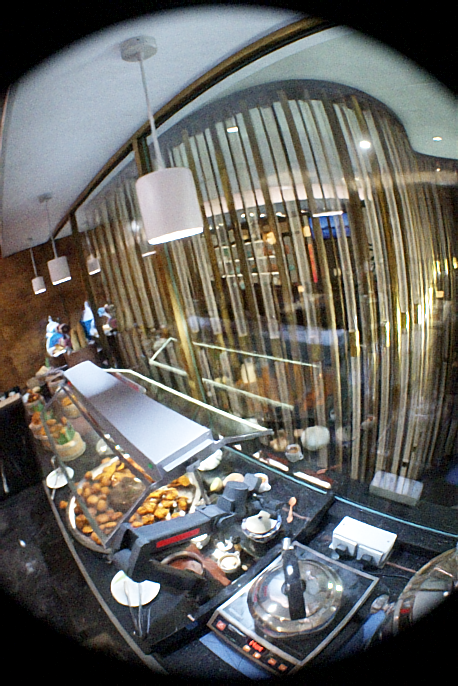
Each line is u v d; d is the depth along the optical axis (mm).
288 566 465
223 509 706
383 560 650
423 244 1292
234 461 1297
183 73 611
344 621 459
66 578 1479
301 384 1230
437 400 2632
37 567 1533
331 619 425
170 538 550
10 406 2415
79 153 993
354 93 809
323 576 499
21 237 2084
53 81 424
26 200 1271
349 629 481
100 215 1936
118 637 1034
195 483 1129
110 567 796
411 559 633
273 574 538
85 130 803
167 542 544
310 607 426
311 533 870
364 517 827
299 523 845
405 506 799
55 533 1943
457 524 619
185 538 581
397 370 1203
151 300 1792
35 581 1384
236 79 704
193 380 1334
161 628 554
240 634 503
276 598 466
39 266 2855
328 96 860
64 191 1434
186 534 584
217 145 1019
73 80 463
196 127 1027
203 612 580
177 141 1142
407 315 1158
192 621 551
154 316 1820
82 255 2055
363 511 853
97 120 762
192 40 440
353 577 589
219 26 391
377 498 884
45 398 2445
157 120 879
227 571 721
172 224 514
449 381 2811
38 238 2468
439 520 675
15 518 2074
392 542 652
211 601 616
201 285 1499
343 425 2753
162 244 1160
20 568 1478
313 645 413
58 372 2372
